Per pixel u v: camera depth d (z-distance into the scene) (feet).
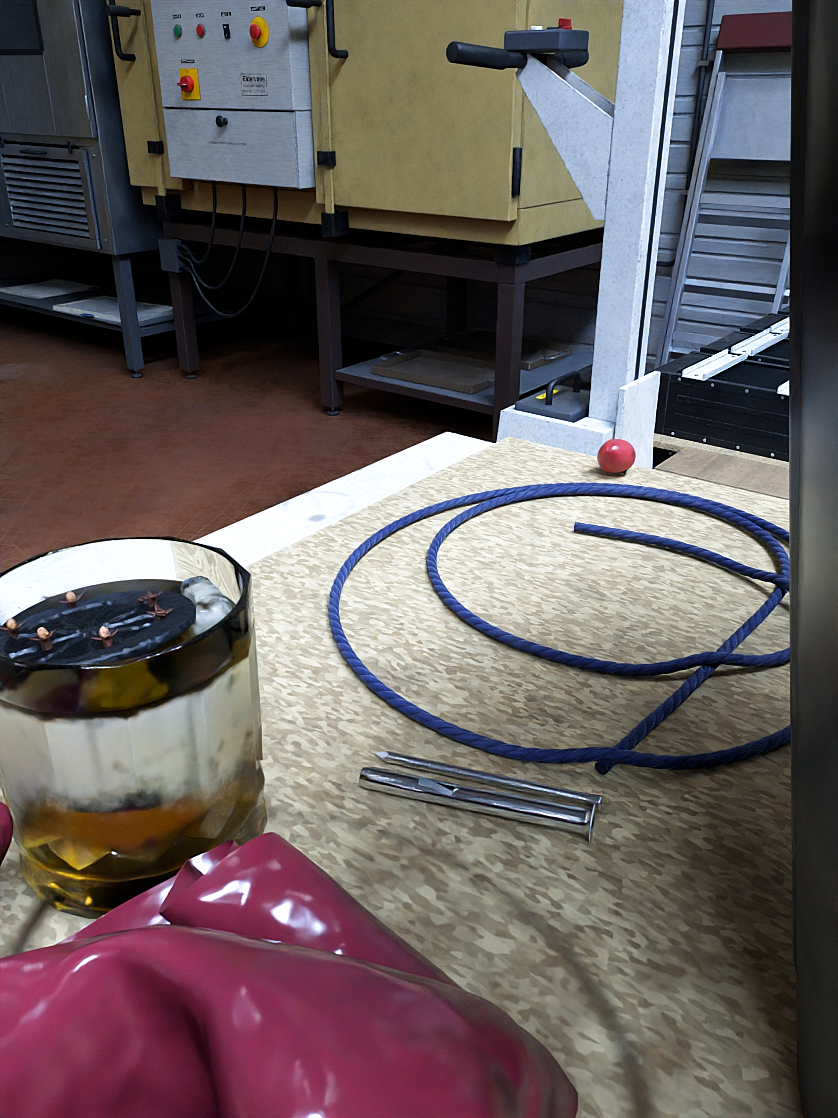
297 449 10.544
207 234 11.799
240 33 9.685
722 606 1.521
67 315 13.920
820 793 0.596
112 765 0.859
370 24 8.996
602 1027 0.844
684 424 7.406
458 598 1.545
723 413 7.179
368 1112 0.459
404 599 1.542
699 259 11.458
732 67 10.528
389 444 10.693
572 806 1.045
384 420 11.463
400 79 9.000
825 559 0.530
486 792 1.068
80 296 14.921
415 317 14.387
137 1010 0.525
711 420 7.255
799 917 0.721
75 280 16.128
